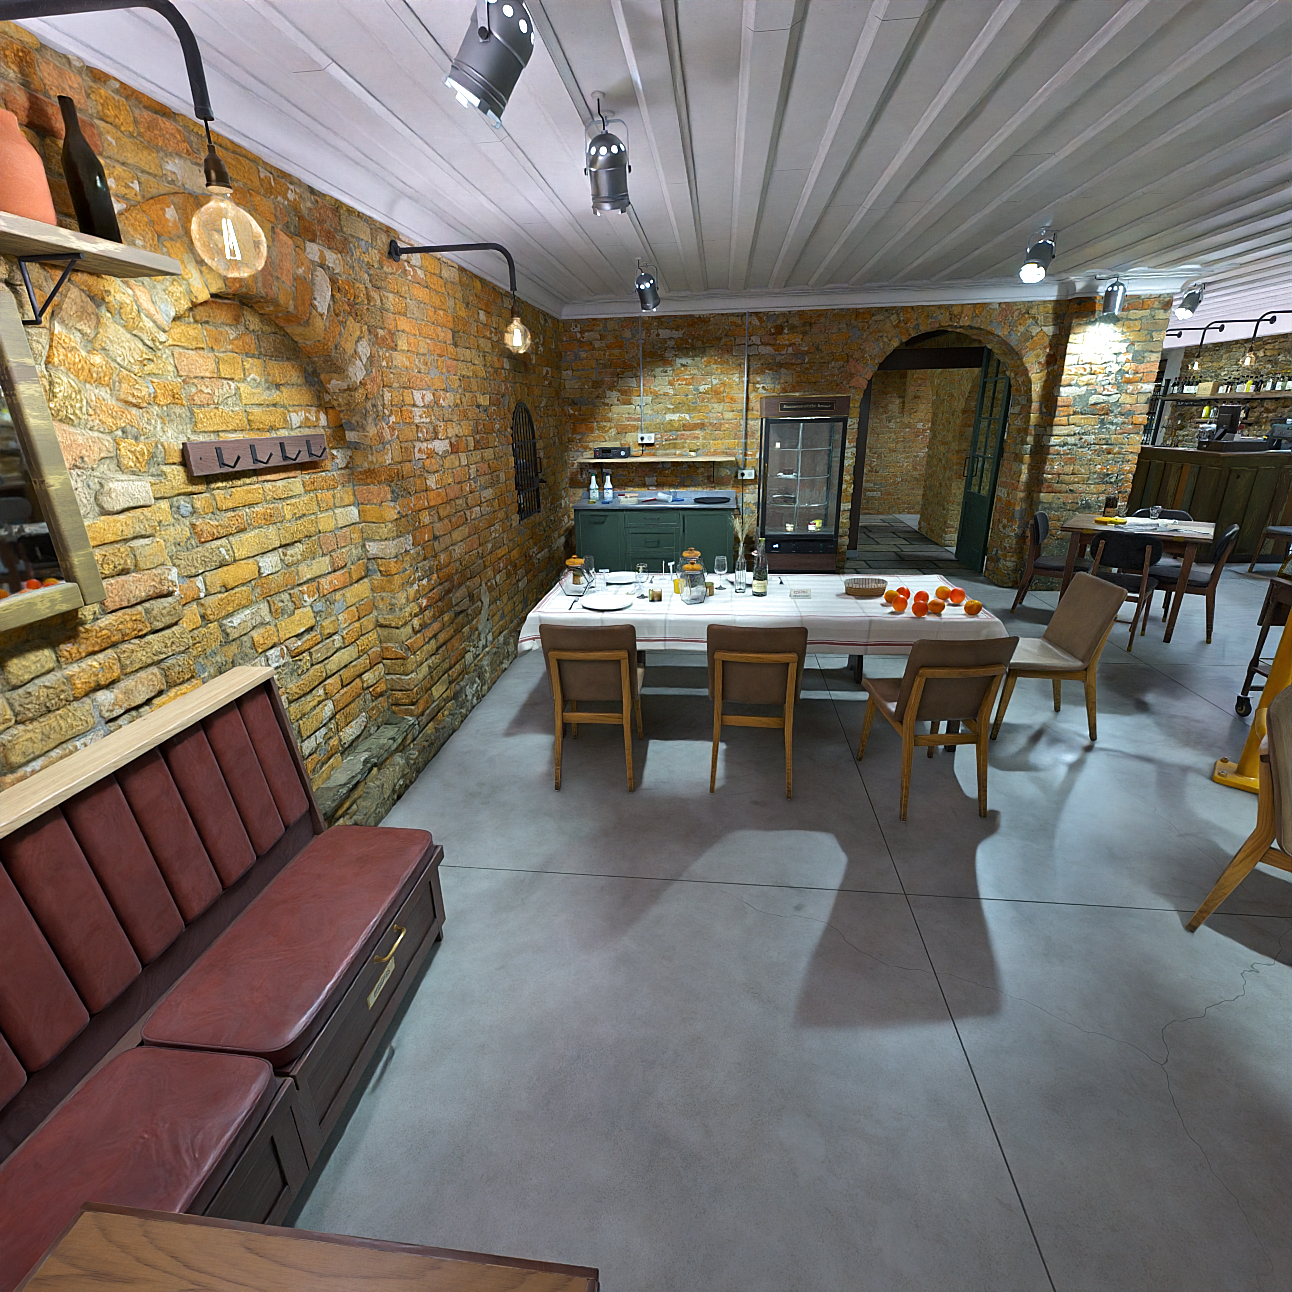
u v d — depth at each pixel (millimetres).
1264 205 3510
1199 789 3045
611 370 6159
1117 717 3751
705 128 2385
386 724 3235
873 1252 1410
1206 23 1786
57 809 1376
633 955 2190
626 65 1936
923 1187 1524
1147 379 5567
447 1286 777
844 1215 1475
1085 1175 1541
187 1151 1199
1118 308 5208
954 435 7991
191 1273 794
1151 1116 1664
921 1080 1765
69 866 1383
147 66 1685
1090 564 5318
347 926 1720
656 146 2484
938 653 2612
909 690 2740
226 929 1801
